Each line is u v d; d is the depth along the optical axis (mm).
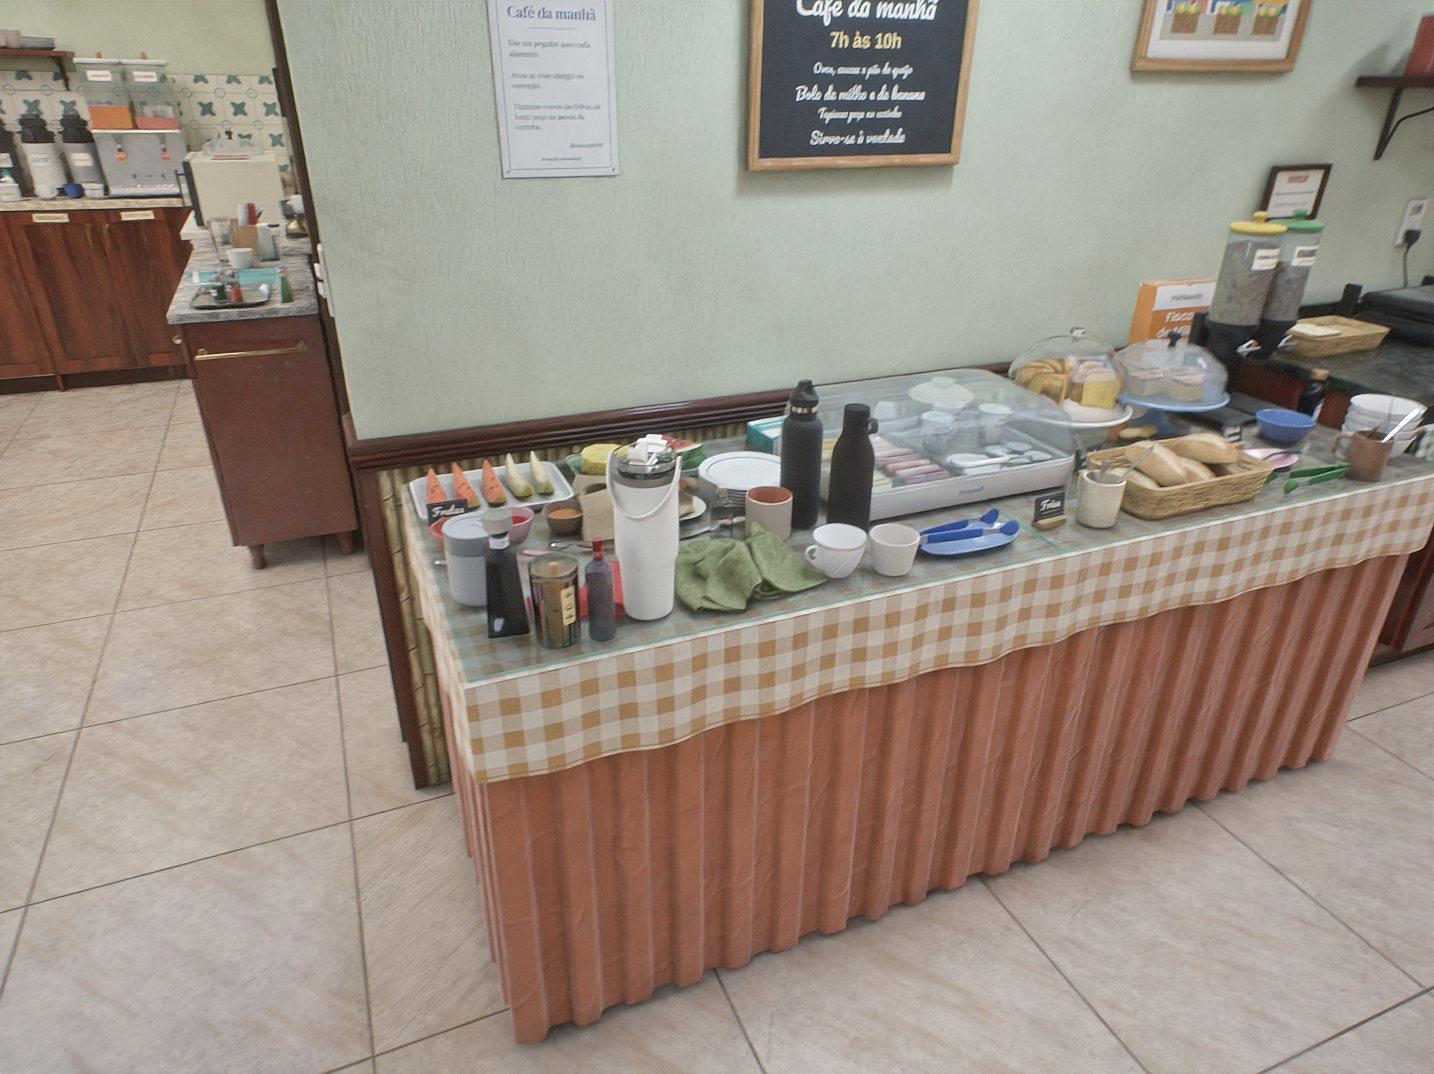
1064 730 1815
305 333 2840
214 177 3800
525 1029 1570
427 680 2063
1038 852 1956
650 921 1598
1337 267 2659
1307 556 1865
